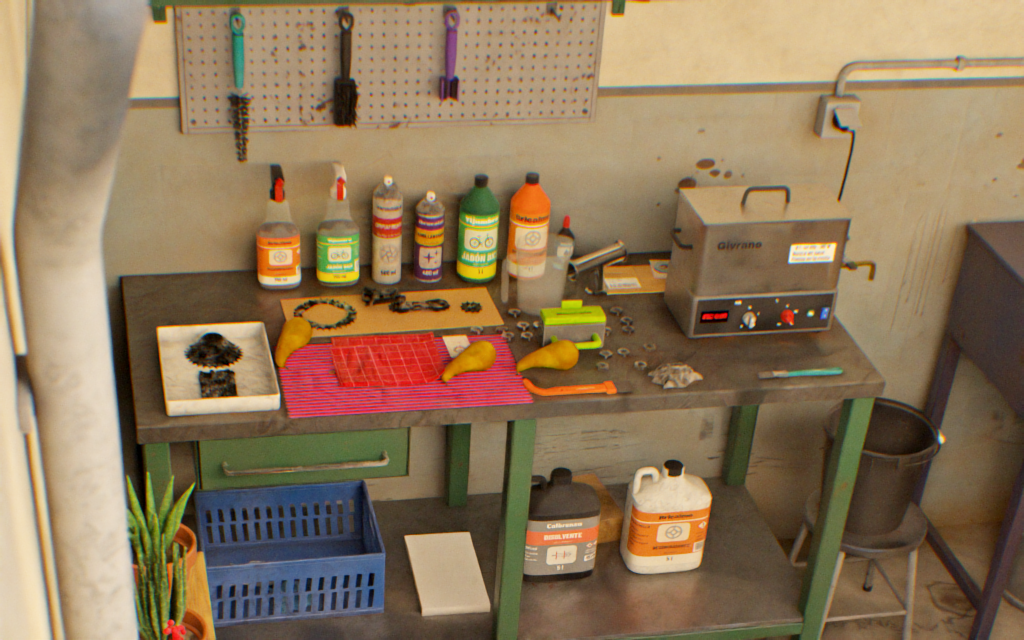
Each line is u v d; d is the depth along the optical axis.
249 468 3.294
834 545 3.747
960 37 3.727
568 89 3.594
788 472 4.405
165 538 3.047
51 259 1.265
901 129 3.841
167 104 3.453
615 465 4.274
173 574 2.805
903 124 3.834
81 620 1.498
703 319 3.517
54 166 1.127
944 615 4.313
